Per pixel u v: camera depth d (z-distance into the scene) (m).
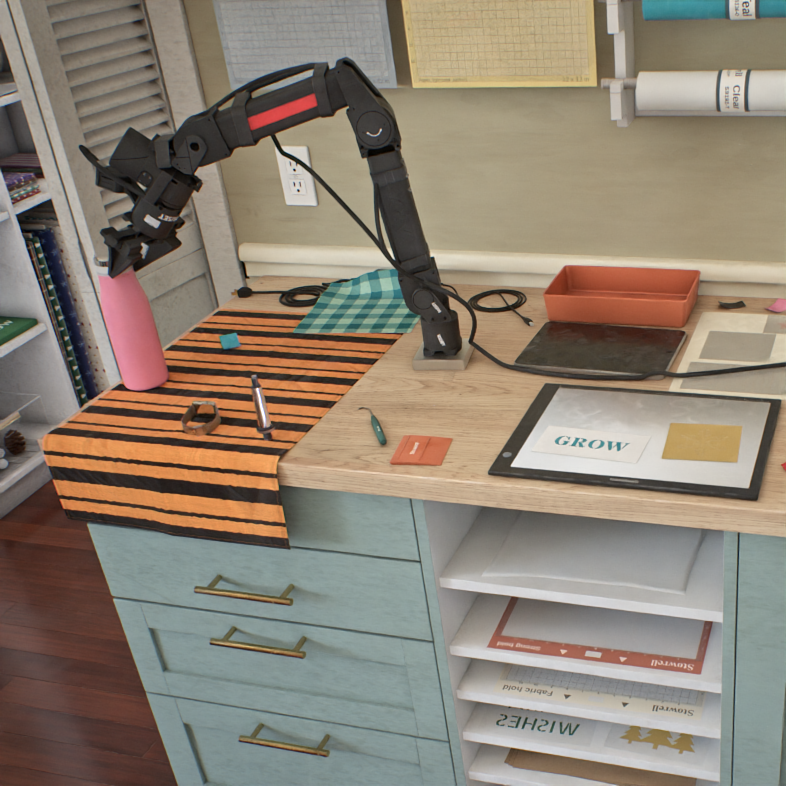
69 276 3.408
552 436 1.520
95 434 1.626
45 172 1.945
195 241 2.225
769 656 1.501
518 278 2.059
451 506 1.635
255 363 1.817
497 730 1.771
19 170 3.361
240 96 1.551
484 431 1.566
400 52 1.908
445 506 1.611
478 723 1.788
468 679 1.746
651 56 1.794
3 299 3.249
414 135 1.981
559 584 1.578
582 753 1.723
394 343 1.855
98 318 2.090
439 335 1.732
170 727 1.969
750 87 1.679
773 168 1.834
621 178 1.916
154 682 1.913
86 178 1.960
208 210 2.167
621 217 1.953
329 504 1.580
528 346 1.787
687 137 1.847
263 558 1.676
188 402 1.708
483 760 1.841
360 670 1.760
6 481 3.167
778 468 1.427
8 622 2.765
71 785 2.267
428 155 1.994
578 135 1.897
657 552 1.629
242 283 2.237
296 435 1.591
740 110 1.711
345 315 1.971
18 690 2.537
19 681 2.565
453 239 2.068
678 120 1.836
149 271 2.131
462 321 1.918
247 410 1.671
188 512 1.605
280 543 1.582
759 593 1.450
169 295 2.199
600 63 1.823
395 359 1.798
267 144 2.073
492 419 1.596
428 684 1.721
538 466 1.454
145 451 1.583
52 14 1.849
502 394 1.663
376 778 1.893
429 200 2.040
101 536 1.753
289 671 1.809
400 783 1.882
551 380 1.694
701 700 1.669
